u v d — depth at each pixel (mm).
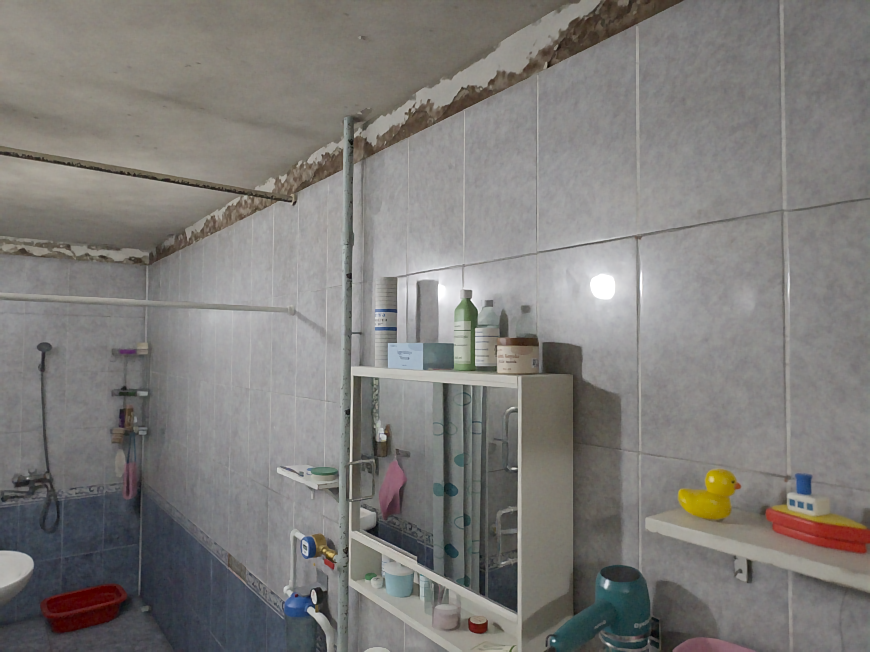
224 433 2951
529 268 1316
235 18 1323
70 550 4138
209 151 2224
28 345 4021
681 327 1024
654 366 1063
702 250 997
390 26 1352
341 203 2031
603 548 1139
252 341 2677
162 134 2048
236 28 1364
